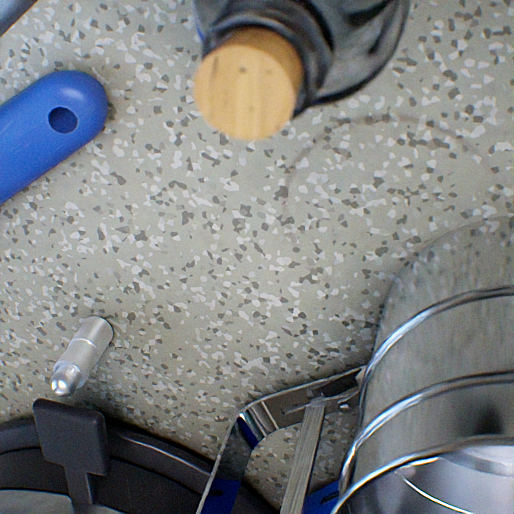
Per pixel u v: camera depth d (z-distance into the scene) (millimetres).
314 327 285
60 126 252
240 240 272
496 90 221
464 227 247
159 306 298
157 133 257
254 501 333
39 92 245
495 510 270
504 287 214
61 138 251
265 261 275
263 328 291
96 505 311
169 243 281
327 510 313
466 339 207
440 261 241
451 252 241
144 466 331
